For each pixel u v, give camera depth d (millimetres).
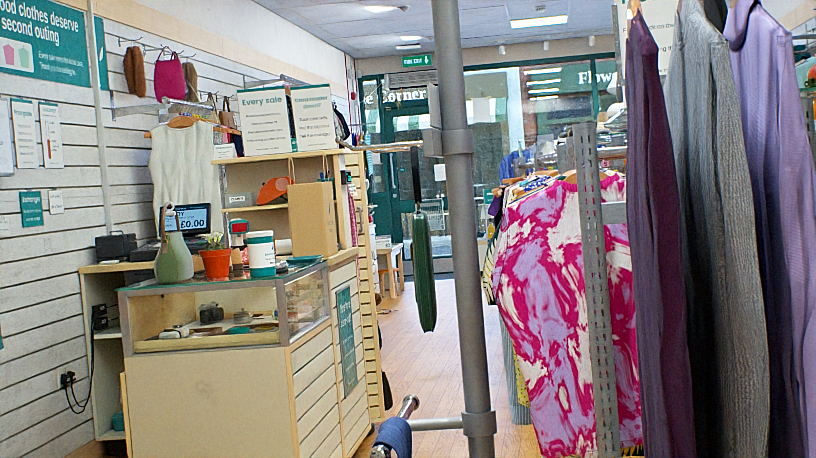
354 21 11379
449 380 7078
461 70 1430
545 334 3151
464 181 1429
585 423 3157
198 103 6749
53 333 5333
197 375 3981
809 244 1151
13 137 5089
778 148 1188
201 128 6438
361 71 14787
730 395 1200
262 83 9085
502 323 3465
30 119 5256
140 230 6561
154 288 3985
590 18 12737
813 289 1150
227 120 8200
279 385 3950
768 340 1317
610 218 2894
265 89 5334
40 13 5454
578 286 3137
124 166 6427
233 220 5184
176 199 6474
